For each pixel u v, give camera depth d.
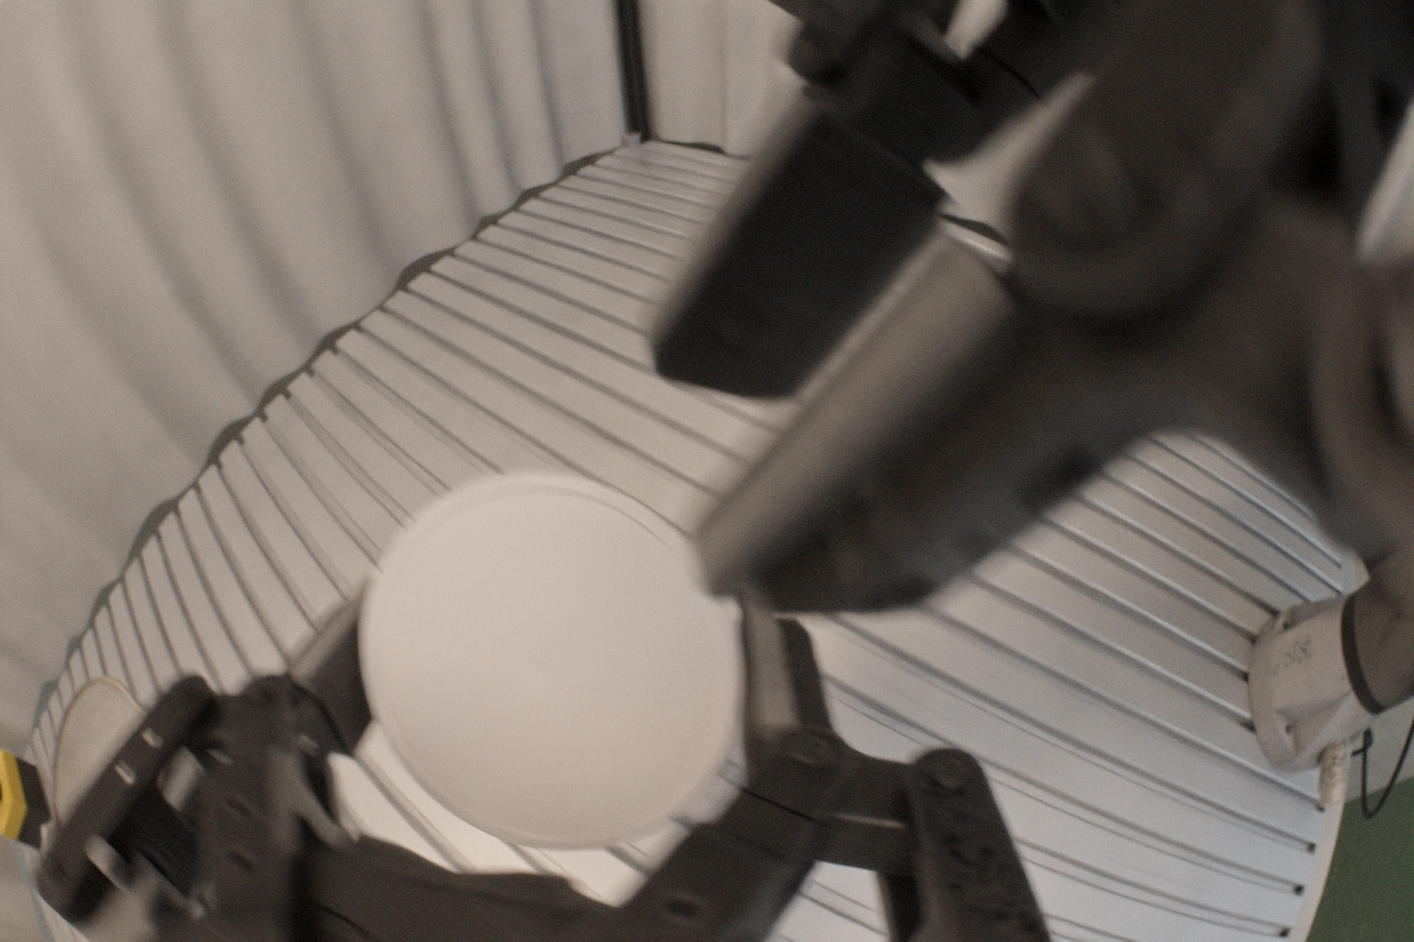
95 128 0.162
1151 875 0.186
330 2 0.290
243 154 0.307
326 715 0.078
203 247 0.312
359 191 0.427
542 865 0.231
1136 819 0.210
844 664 0.285
